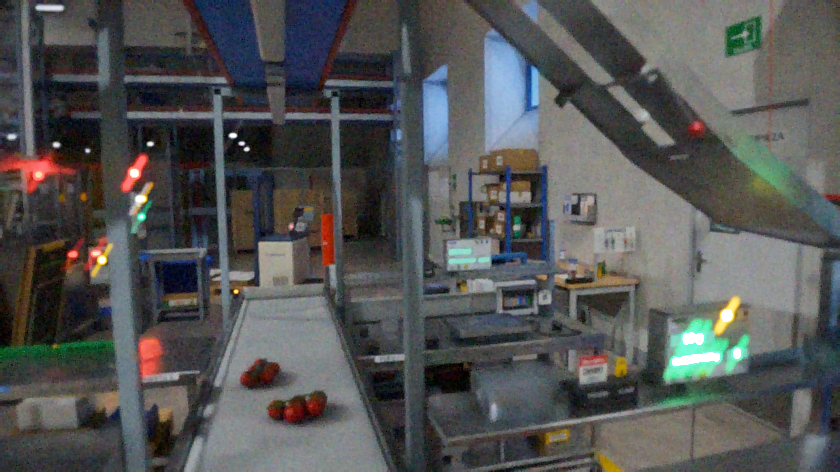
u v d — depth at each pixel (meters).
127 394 1.061
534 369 3.105
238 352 2.225
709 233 3.766
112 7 0.999
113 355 2.492
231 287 7.627
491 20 1.202
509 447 2.872
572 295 4.325
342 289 2.969
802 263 3.047
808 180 2.936
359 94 11.159
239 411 1.634
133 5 10.898
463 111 8.762
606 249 4.365
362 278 2.960
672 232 4.074
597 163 5.046
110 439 1.059
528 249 6.577
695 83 0.978
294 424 1.544
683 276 3.967
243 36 1.824
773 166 1.041
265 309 3.006
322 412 1.580
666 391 1.294
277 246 7.546
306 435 1.475
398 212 10.836
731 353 1.309
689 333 1.270
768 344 3.293
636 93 1.074
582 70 1.135
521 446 2.880
